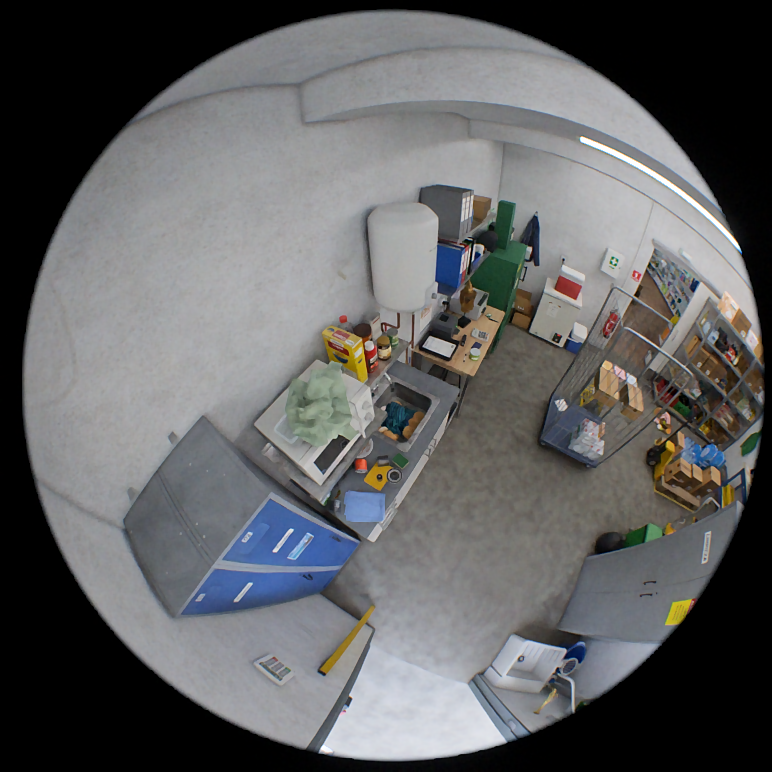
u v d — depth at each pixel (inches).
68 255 6.75
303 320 43.19
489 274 103.75
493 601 64.05
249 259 28.54
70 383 11.22
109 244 11.11
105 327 14.39
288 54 7.21
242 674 13.01
